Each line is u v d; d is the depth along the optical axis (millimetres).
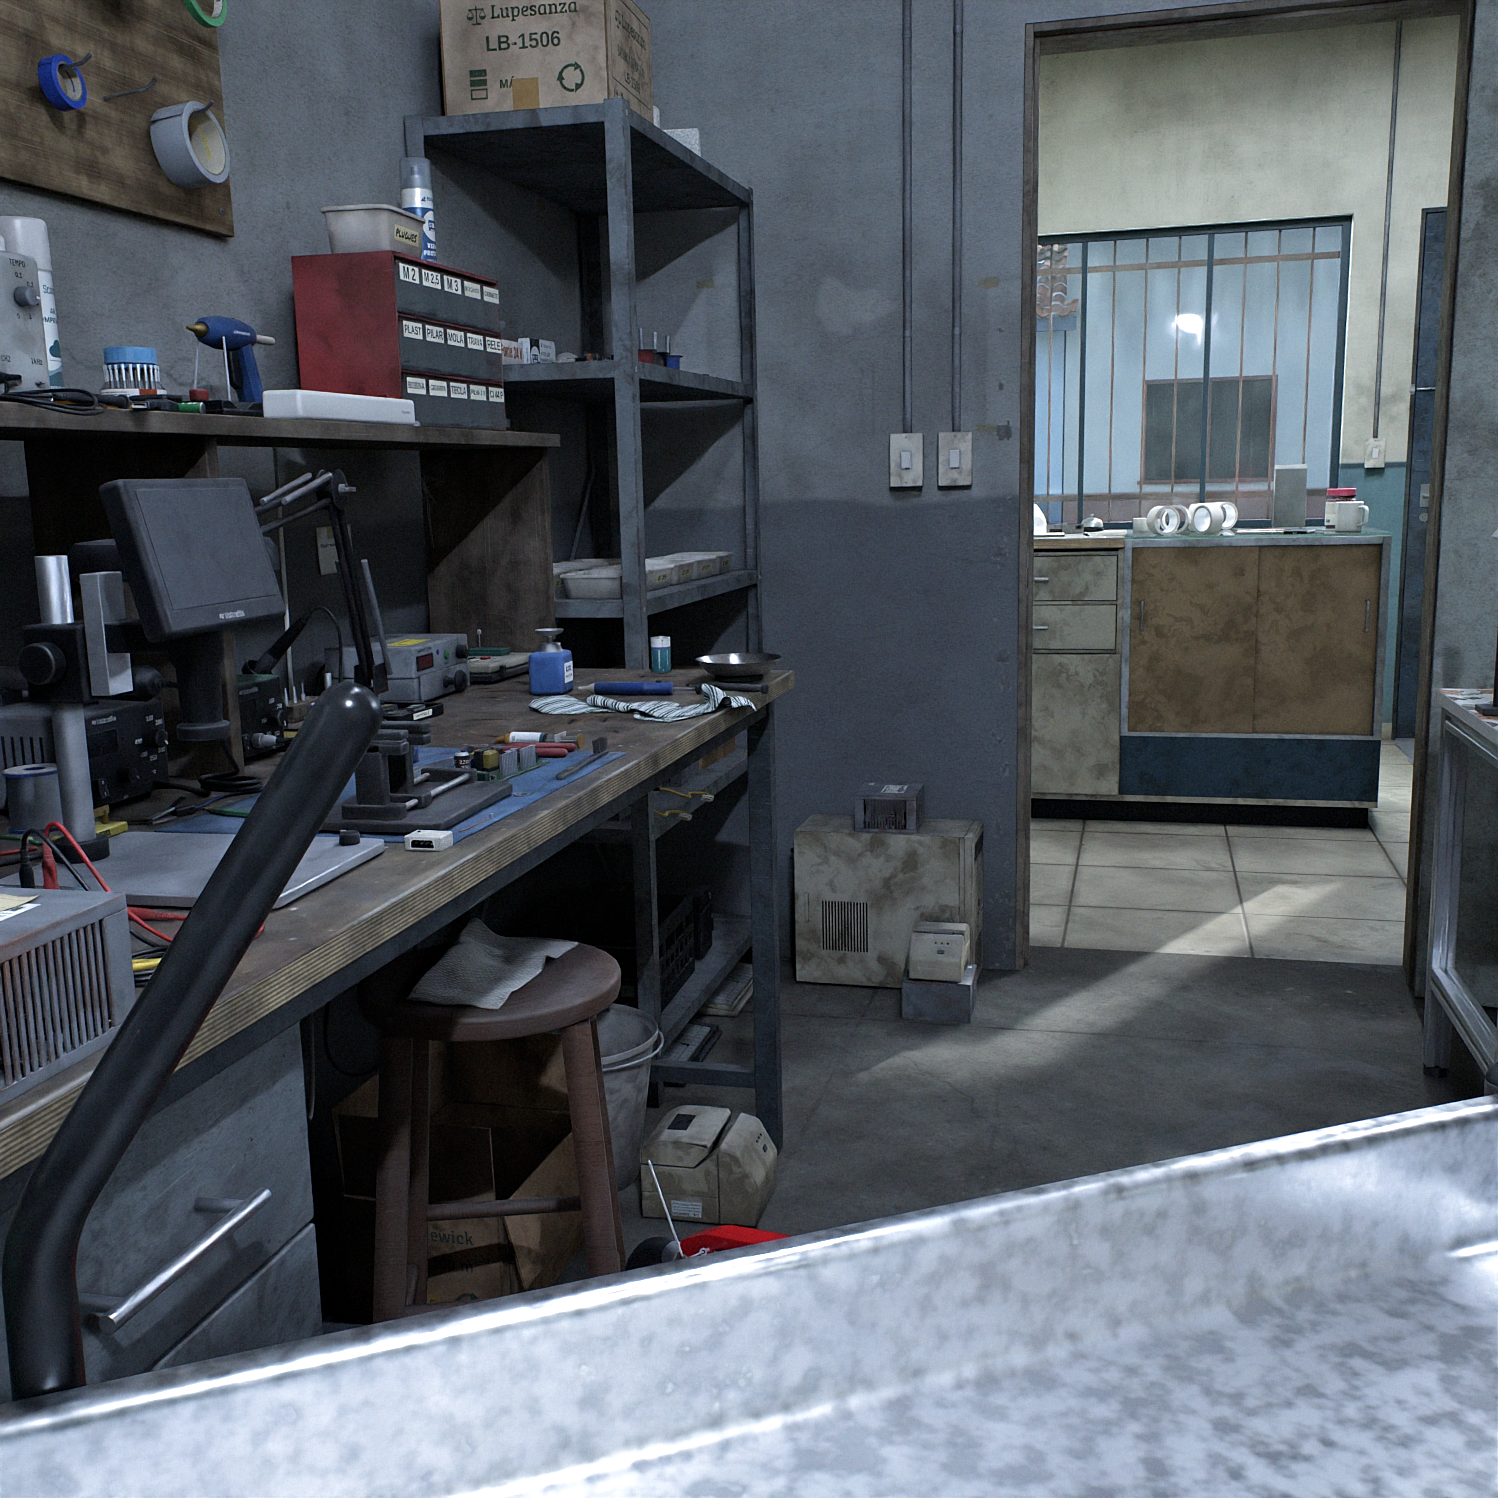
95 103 1911
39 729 1533
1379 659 4874
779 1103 2706
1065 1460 760
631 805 2829
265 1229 1146
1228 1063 3083
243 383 2049
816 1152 2720
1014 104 3340
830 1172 2641
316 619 2466
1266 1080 2995
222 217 2172
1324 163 6270
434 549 2692
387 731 1432
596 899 3371
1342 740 4945
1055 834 5039
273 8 2316
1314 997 3453
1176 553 4968
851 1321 800
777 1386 790
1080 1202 841
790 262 3516
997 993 3522
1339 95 6215
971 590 3548
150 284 2044
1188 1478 745
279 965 1064
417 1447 725
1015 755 3592
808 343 3538
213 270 2179
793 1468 758
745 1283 774
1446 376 3267
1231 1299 886
